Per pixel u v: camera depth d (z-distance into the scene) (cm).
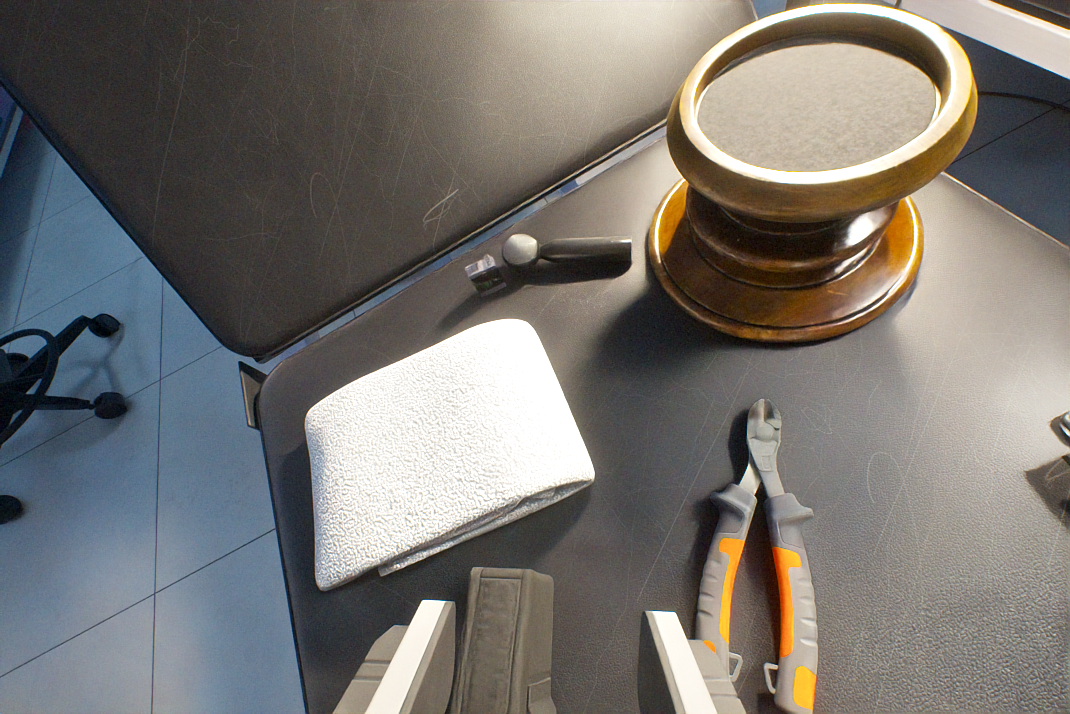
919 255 35.6
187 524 105.8
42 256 176.9
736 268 37.0
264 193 46.2
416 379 38.0
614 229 46.1
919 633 27.1
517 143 49.0
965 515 29.0
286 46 43.5
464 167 48.7
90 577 105.9
